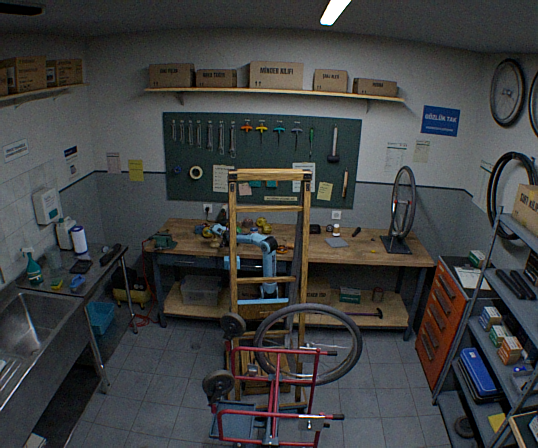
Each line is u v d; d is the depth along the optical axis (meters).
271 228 3.287
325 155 3.227
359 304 3.514
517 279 1.902
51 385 1.798
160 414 2.453
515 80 2.315
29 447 1.767
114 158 3.357
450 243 3.524
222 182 3.377
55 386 1.839
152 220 3.597
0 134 2.034
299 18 2.219
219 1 1.686
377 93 2.785
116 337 2.879
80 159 3.132
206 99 3.106
